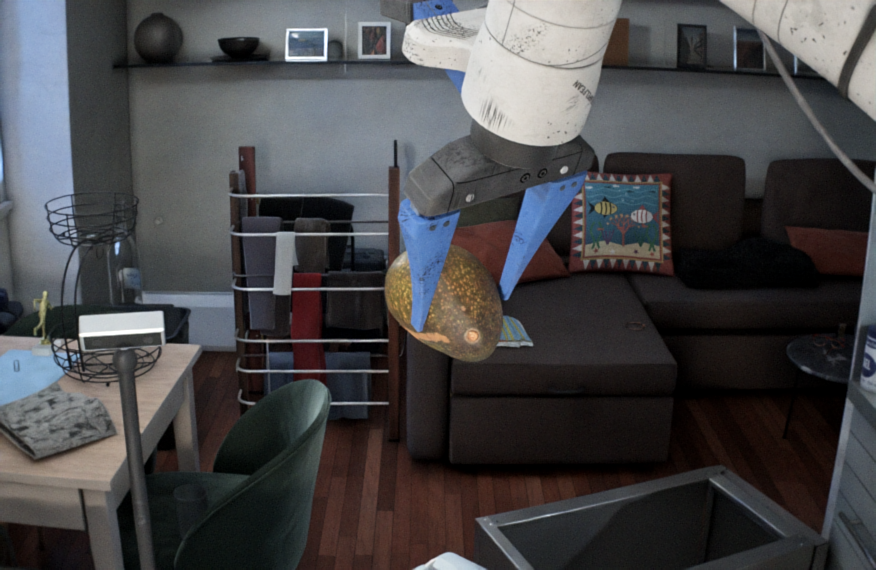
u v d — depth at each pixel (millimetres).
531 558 2270
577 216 4356
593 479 3512
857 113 4680
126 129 4674
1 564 2559
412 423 3467
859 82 409
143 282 4948
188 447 2621
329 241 3984
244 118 4721
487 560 2136
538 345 3537
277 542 2166
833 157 4744
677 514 2400
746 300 4023
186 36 4613
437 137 4741
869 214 4461
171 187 4814
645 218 4308
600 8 526
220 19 4591
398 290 727
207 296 4400
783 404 4088
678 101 4681
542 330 3683
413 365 3407
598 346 3530
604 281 4228
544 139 580
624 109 4696
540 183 648
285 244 3569
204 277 4939
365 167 4783
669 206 4356
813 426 3878
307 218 3678
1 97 3843
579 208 4360
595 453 3483
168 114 4716
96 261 4268
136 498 1107
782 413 4004
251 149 3903
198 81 4672
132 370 1069
